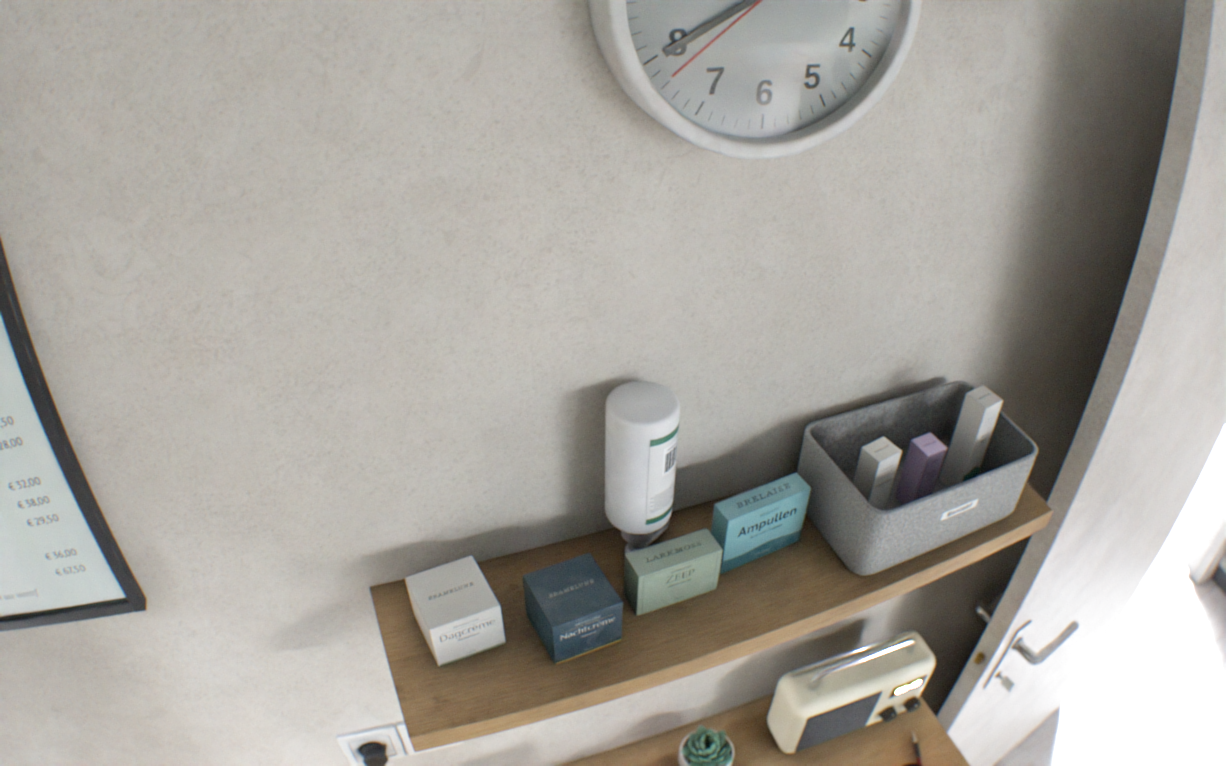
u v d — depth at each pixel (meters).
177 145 0.540
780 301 0.846
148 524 0.703
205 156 0.554
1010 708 1.591
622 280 0.761
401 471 0.785
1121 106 0.890
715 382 0.873
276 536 0.770
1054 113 0.851
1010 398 1.119
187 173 0.555
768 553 0.902
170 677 0.818
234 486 0.720
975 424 0.914
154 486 0.684
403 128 0.608
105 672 0.777
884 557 0.859
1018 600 1.124
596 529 0.929
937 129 0.799
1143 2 0.808
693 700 1.237
